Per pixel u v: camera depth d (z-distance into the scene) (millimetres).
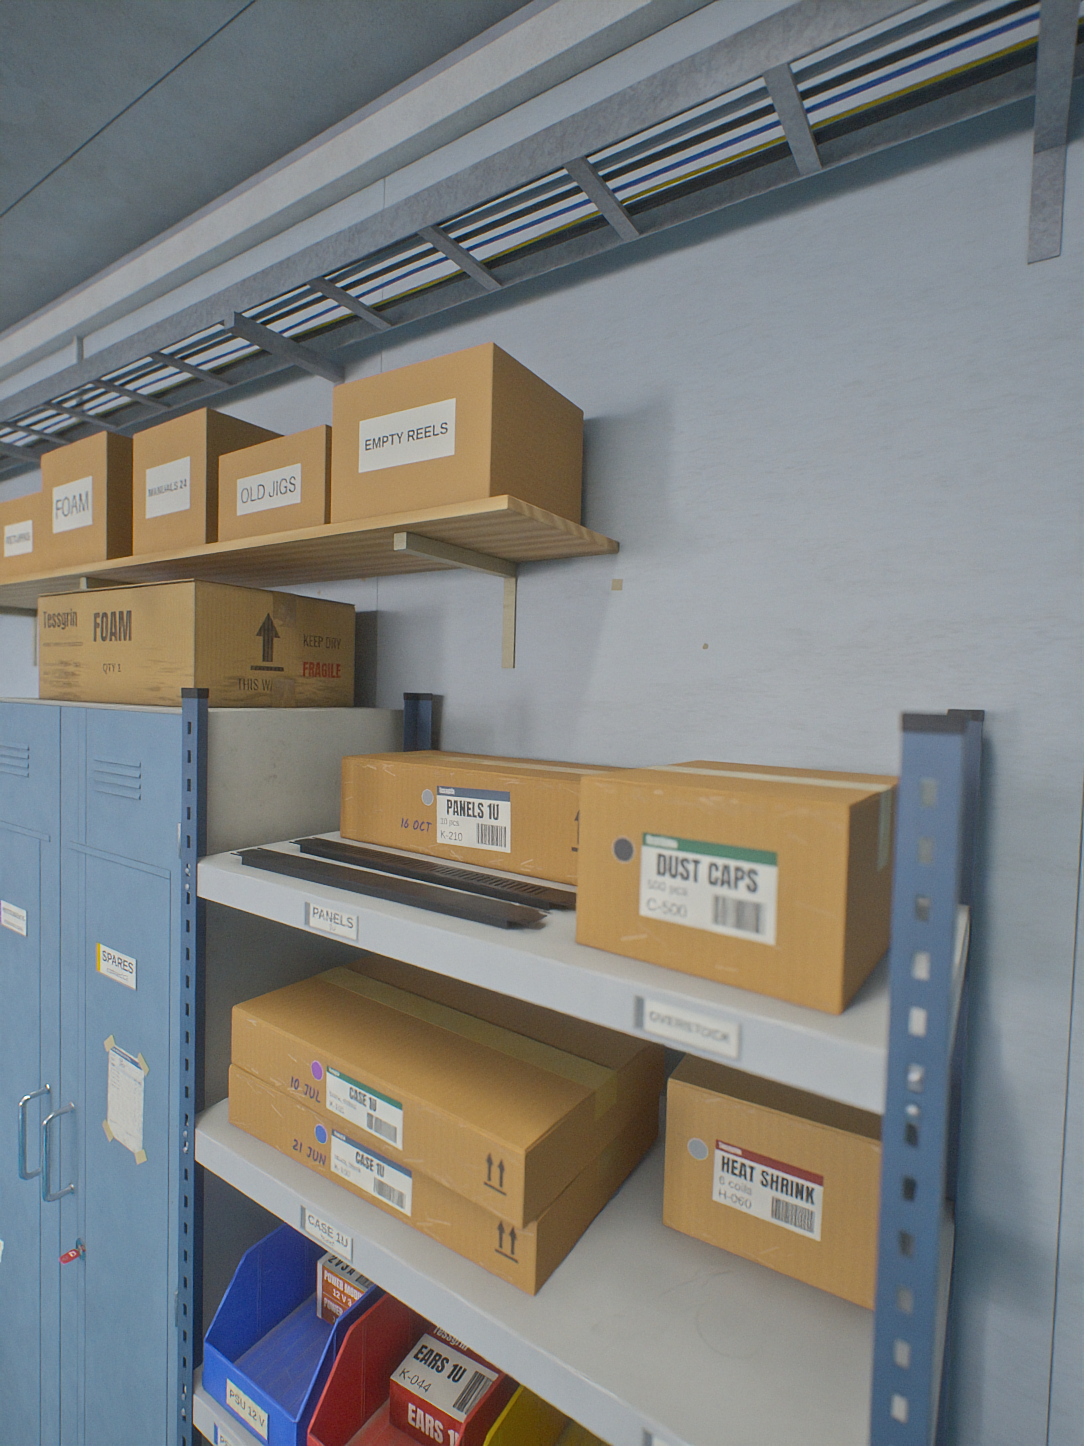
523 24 1136
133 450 1531
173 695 1110
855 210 917
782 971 553
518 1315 675
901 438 892
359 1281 1043
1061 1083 813
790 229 962
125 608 1178
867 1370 629
